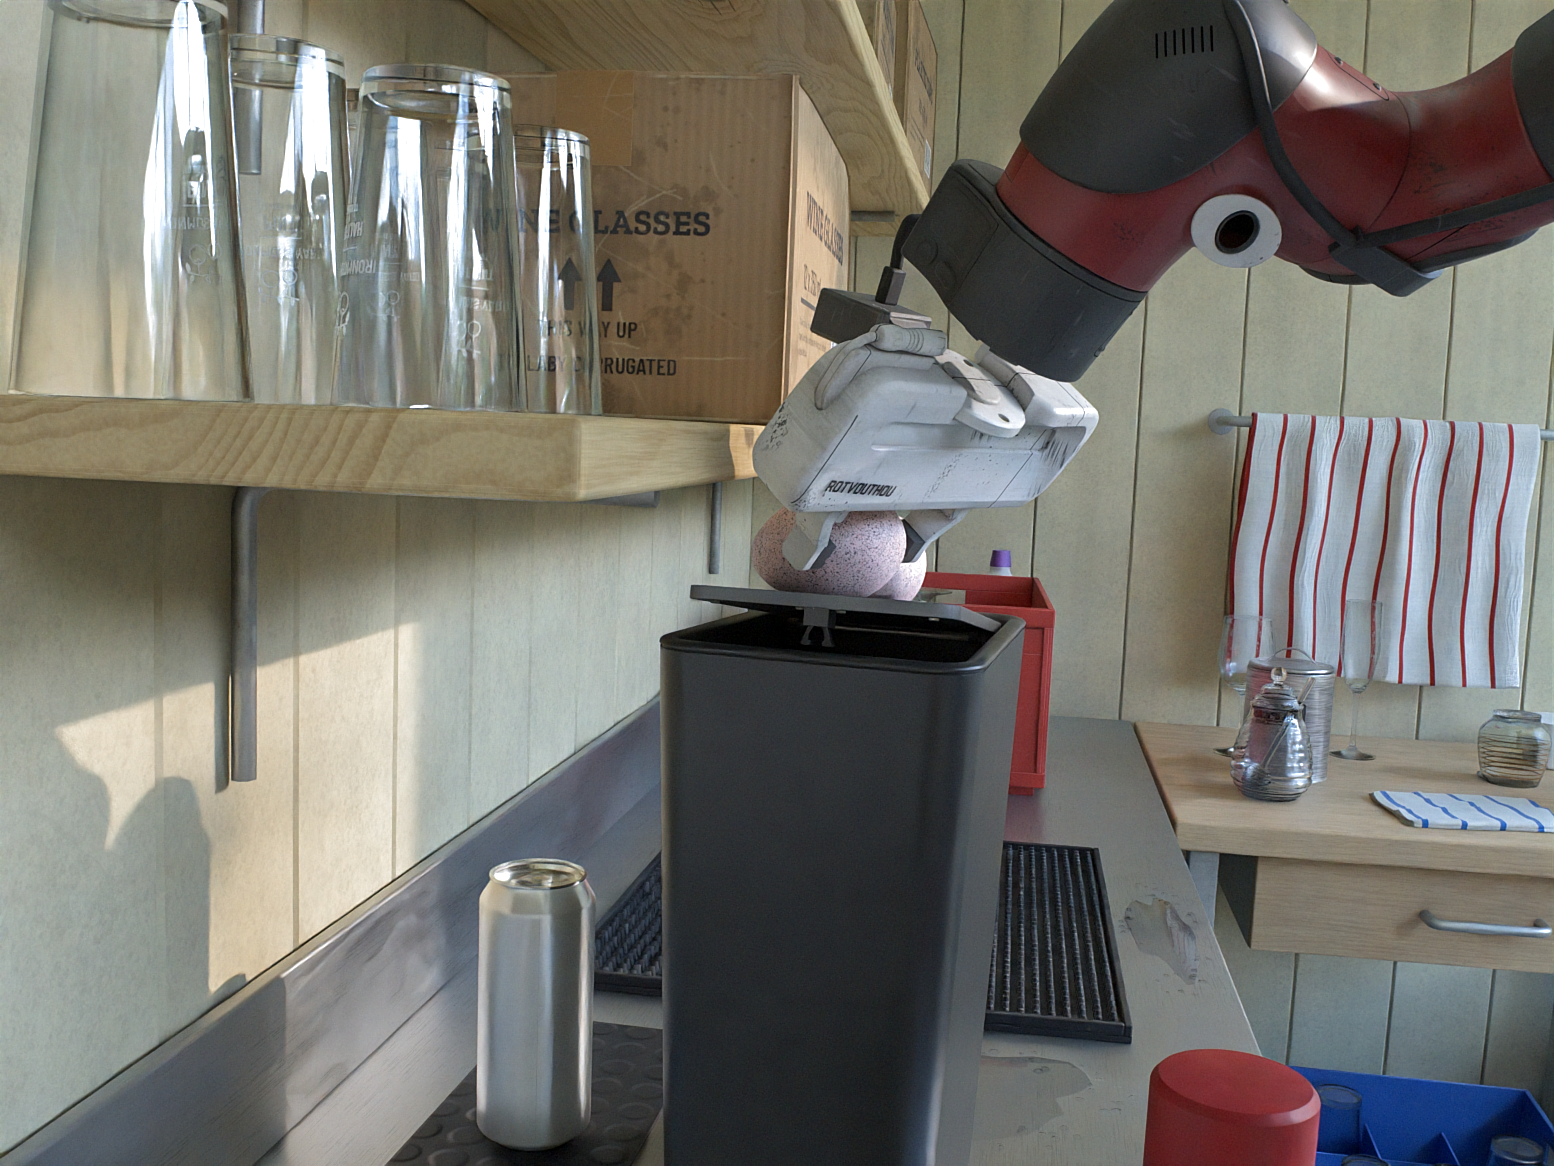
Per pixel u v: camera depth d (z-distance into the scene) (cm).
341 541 90.4
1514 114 58.8
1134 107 57.5
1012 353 63.7
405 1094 89.8
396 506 98.7
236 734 77.3
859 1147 66.4
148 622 70.3
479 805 117.3
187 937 75.2
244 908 80.9
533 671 128.9
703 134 87.0
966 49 218.5
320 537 87.6
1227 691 221.1
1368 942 164.6
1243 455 217.4
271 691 82.7
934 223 66.1
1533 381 209.6
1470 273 209.7
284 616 83.7
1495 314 209.6
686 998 68.5
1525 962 161.9
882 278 72.0
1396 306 211.8
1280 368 215.4
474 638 114.1
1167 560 220.7
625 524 156.7
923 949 64.9
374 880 98.0
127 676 68.8
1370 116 60.5
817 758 65.4
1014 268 62.2
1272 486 208.6
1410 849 160.5
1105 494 221.3
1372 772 192.7
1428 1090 204.3
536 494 47.0
